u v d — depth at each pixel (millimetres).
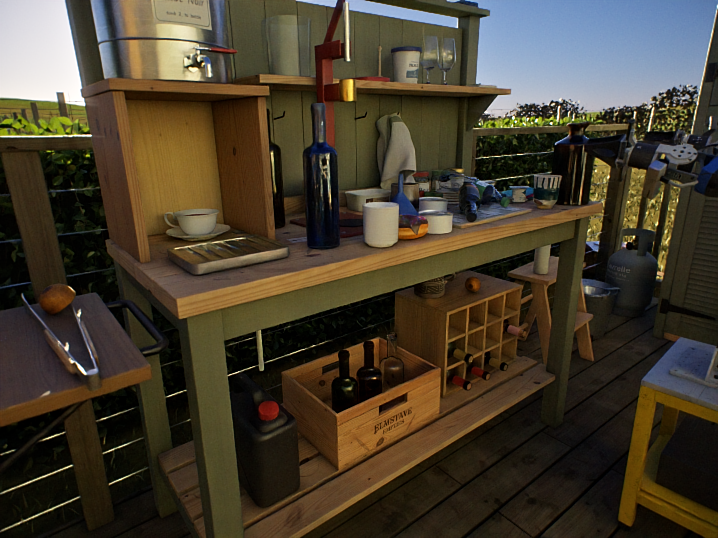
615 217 3048
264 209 1069
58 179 1576
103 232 1778
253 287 807
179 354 2073
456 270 1218
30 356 654
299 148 1440
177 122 1149
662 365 1284
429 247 1067
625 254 2742
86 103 1027
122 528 1369
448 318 1504
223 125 1157
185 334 799
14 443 1666
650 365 2232
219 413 855
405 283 1108
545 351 2044
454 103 1817
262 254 903
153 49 878
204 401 830
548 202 1429
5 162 1056
